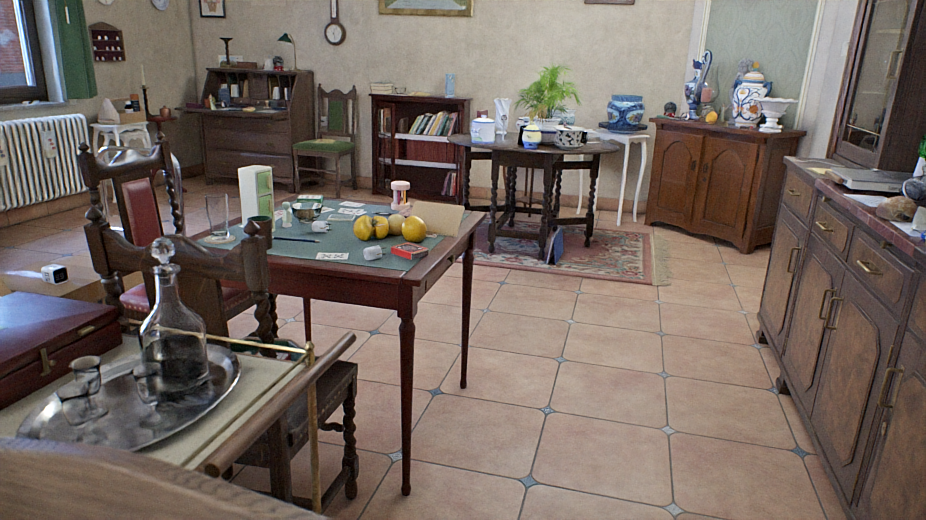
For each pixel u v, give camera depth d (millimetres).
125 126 5131
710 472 2135
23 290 2280
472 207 4636
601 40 5303
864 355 1797
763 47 4646
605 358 2912
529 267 4058
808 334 2323
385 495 1966
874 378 1726
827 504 2001
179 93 6135
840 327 2009
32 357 1092
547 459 2171
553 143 4246
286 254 1848
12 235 4362
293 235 2035
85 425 1013
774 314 2840
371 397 2514
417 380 2656
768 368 2875
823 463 2024
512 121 5684
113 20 5277
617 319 3349
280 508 638
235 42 6121
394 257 1858
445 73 5707
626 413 2469
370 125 6028
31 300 1280
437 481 2039
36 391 1106
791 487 2075
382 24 5718
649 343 3082
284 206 2099
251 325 3114
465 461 2144
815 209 2430
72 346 1171
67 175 4833
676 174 4917
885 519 1556
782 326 2692
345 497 1951
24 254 3995
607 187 5647
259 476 2031
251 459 1491
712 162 4650
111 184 5450
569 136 3969
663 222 5363
